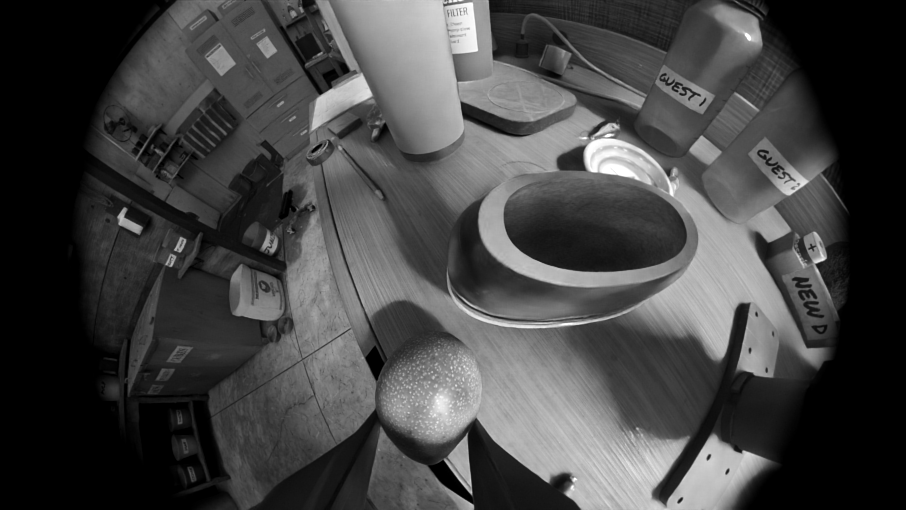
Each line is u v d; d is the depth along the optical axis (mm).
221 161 1625
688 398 73
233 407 815
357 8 64
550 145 190
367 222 183
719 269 103
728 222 116
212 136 1233
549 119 184
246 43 806
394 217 179
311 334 1026
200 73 778
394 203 187
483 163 191
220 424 733
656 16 119
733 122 115
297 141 1960
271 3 773
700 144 165
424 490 584
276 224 1538
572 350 111
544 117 178
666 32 126
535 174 57
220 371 797
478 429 79
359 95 347
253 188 2034
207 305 692
